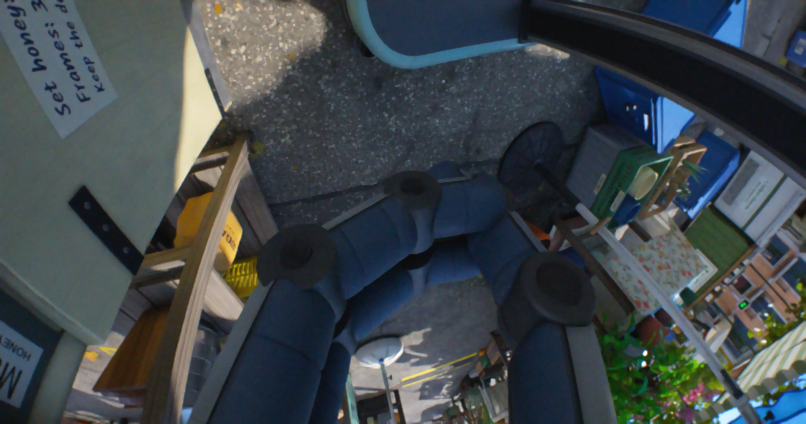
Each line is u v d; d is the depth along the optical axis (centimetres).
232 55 62.2
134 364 31.9
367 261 5.6
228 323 53.2
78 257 17.8
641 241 149.5
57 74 16.4
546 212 149.5
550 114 103.3
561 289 5.4
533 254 6.2
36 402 11.9
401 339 208.4
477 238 7.5
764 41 107.2
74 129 18.6
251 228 85.5
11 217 11.8
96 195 21.0
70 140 18.1
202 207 65.3
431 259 8.0
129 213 25.6
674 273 105.0
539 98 96.8
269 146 81.3
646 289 102.1
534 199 137.7
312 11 61.5
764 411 62.2
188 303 34.2
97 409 178.0
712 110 22.4
